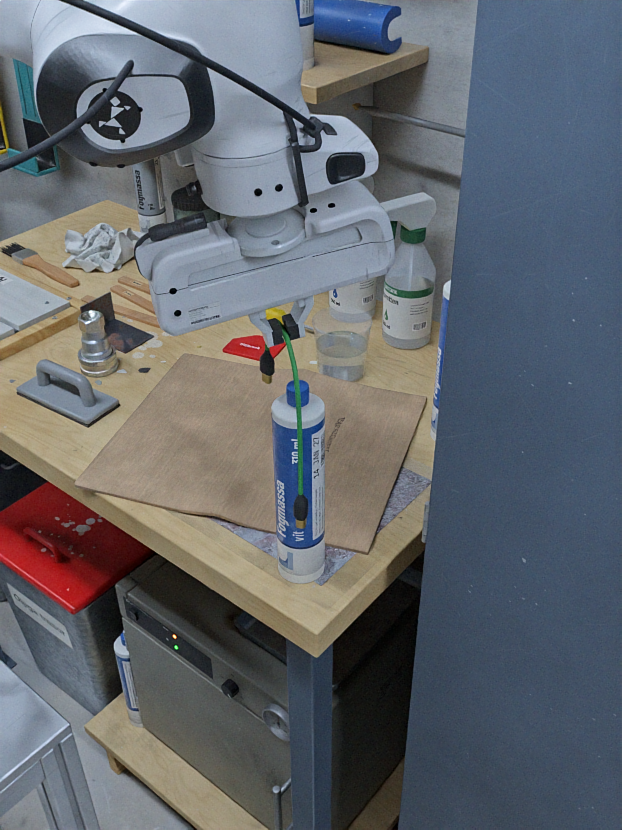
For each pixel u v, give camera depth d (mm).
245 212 624
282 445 820
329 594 913
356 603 920
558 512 731
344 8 1122
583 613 767
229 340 1326
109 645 1673
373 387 1210
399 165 1280
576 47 544
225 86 559
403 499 1030
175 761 1605
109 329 1349
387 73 1108
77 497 1088
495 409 723
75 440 1129
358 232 695
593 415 664
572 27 540
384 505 1015
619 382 636
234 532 987
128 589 1414
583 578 747
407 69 1140
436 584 879
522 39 564
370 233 695
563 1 537
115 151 559
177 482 1051
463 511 804
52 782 910
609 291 607
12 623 2037
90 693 1758
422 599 905
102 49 526
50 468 1099
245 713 1329
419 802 1103
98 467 1076
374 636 1330
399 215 1184
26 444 1123
